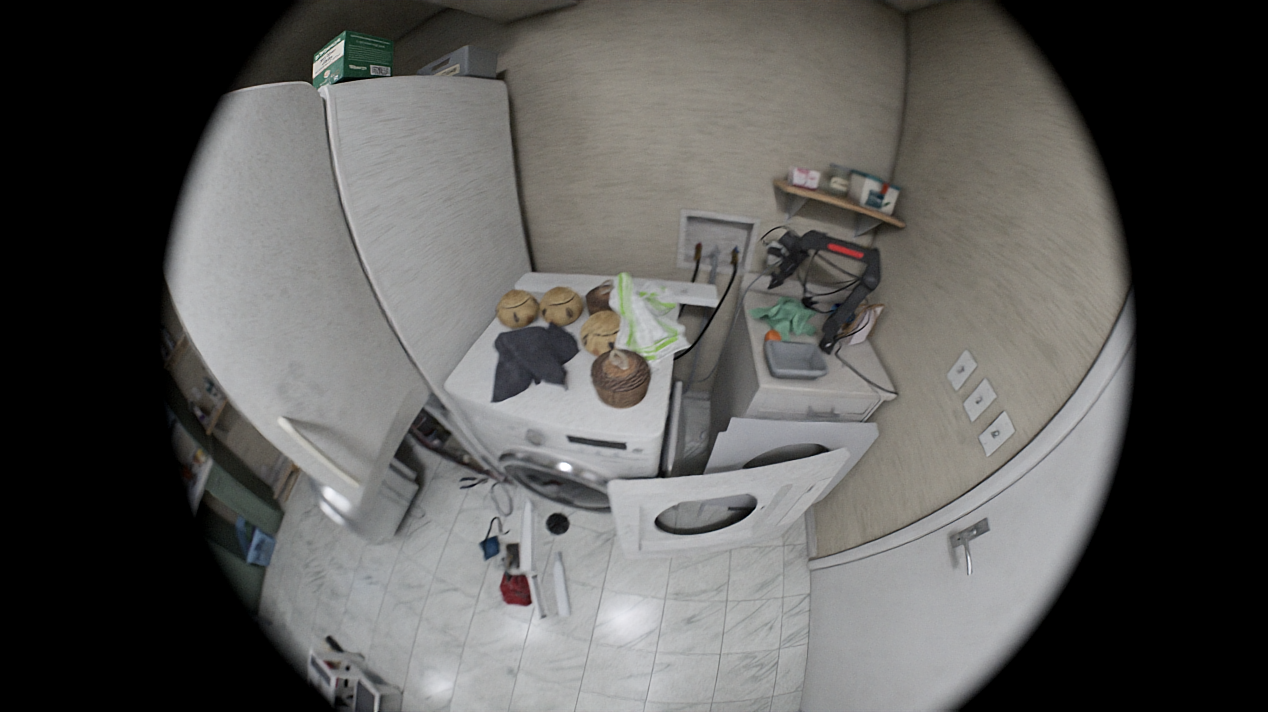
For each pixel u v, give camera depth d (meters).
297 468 0.848
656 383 0.755
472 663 0.474
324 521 0.710
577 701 0.431
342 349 0.333
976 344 0.412
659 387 0.744
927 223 0.608
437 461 1.366
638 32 0.619
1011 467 0.194
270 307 0.147
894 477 0.666
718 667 0.602
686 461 1.529
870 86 0.551
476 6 0.353
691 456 1.554
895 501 0.614
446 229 0.668
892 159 0.720
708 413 1.797
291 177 0.137
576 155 0.995
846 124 0.702
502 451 0.851
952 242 0.497
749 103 0.760
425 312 0.644
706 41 0.616
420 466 1.309
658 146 0.938
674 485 0.736
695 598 0.917
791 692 0.391
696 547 1.024
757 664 0.582
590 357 0.825
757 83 0.697
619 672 0.596
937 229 0.561
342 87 0.158
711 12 0.521
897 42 0.341
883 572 0.499
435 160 0.537
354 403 0.349
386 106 0.300
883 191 0.713
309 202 0.203
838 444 0.857
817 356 0.863
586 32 0.623
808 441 0.862
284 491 0.634
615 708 0.418
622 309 0.871
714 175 0.981
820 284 1.190
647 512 0.866
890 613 0.345
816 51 0.534
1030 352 0.207
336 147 0.227
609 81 0.773
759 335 1.016
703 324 1.428
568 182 1.079
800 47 0.544
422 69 0.452
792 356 0.919
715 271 1.224
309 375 0.235
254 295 0.109
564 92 0.810
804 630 0.681
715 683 0.527
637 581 0.992
